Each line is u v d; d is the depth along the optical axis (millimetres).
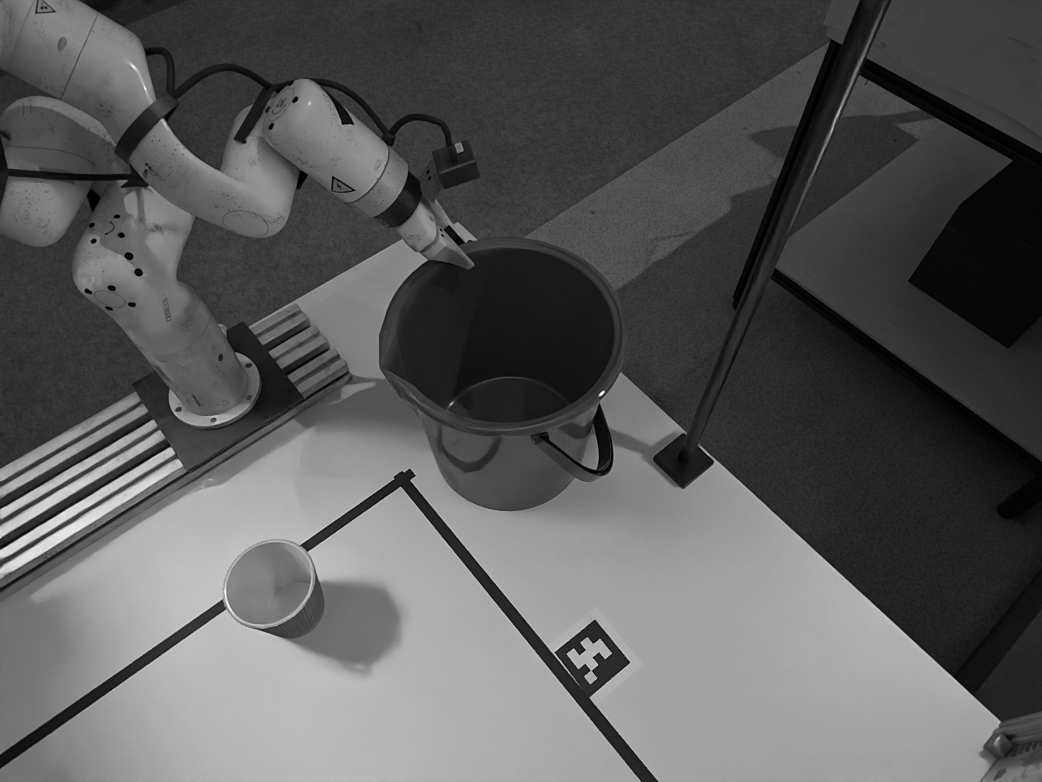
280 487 987
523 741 819
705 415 872
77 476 958
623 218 2361
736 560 927
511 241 859
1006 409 1685
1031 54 1181
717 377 802
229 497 980
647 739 819
